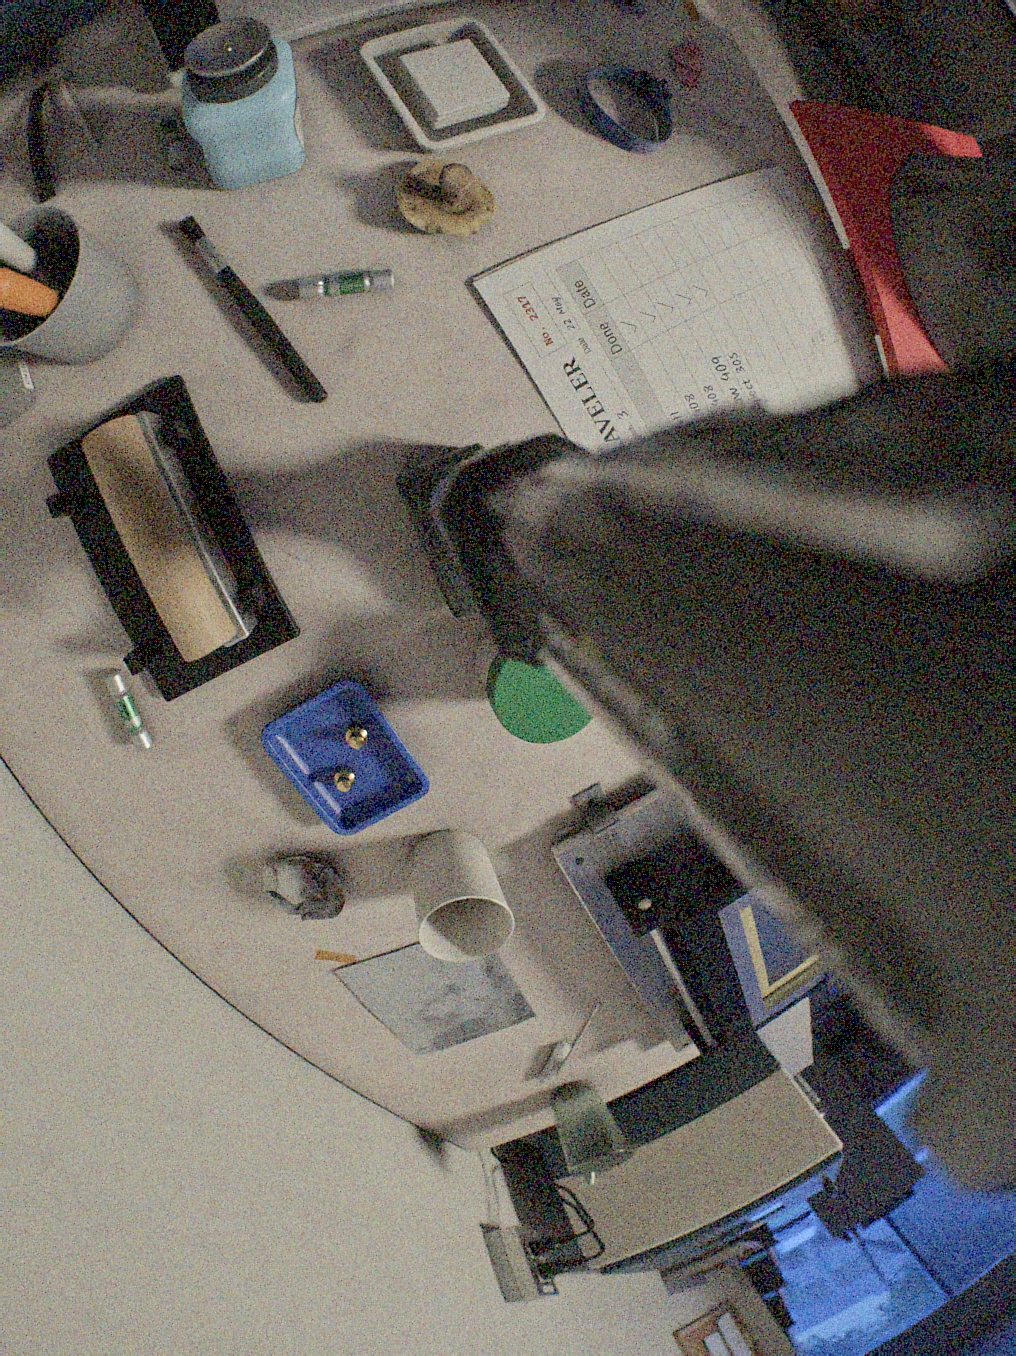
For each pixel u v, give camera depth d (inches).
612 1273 14.72
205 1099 10.71
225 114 6.41
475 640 13.74
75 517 10.08
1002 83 27.90
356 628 12.90
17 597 10.26
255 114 6.70
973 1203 43.04
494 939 13.15
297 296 10.51
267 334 10.24
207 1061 12.06
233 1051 13.49
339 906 13.99
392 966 15.94
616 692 3.16
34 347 7.11
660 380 13.14
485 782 14.88
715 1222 15.66
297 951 14.90
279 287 10.34
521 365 12.25
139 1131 7.69
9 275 4.69
